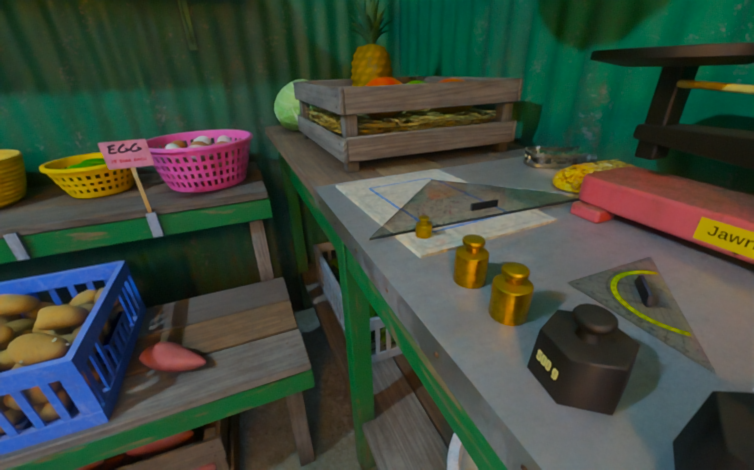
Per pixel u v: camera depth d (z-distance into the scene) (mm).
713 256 342
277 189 1361
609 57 343
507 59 838
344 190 545
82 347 604
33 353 596
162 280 1331
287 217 1419
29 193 985
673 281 305
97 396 675
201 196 920
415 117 722
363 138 626
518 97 719
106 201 904
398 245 381
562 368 192
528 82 793
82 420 617
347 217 456
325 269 1196
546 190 531
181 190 945
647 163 596
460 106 748
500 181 577
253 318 894
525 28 781
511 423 189
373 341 1086
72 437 613
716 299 281
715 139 326
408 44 1252
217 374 732
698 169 531
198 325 875
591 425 187
